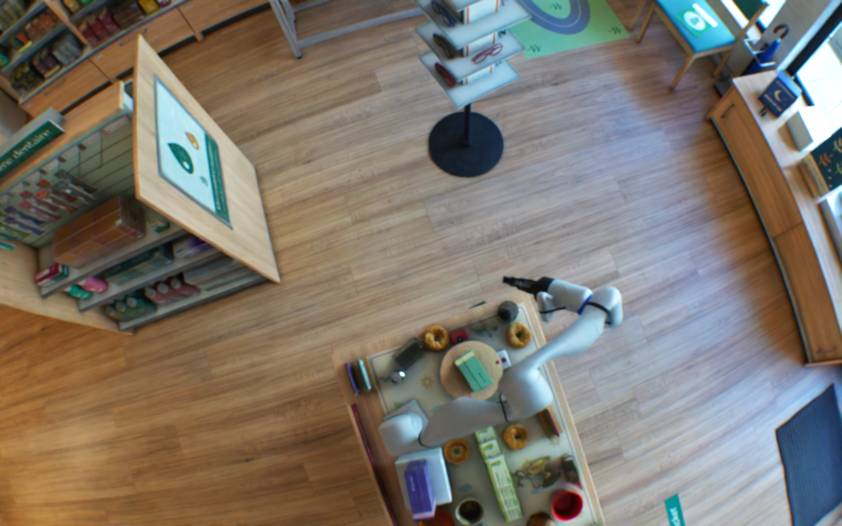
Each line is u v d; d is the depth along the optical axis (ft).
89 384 7.940
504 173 8.401
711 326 7.440
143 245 5.650
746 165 7.591
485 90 6.178
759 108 6.775
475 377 4.528
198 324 8.103
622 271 7.822
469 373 4.546
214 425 7.627
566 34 9.106
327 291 8.094
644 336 7.516
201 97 9.355
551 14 9.267
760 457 6.699
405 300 7.968
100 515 7.210
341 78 9.150
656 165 8.256
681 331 7.475
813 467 6.422
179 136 5.417
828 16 5.106
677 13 7.388
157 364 7.964
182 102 5.777
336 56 9.308
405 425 3.999
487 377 4.519
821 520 6.048
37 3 6.615
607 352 7.507
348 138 8.786
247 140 8.958
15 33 7.405
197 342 8.021
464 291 7.937
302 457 7.416
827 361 6.226
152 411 7.742
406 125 8.768
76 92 9.112
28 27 6.955
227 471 7.405
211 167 6.355
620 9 9.249
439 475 4.387
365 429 5.049
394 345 5.261
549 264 7.947
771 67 7.018
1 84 8.529
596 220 8.076
